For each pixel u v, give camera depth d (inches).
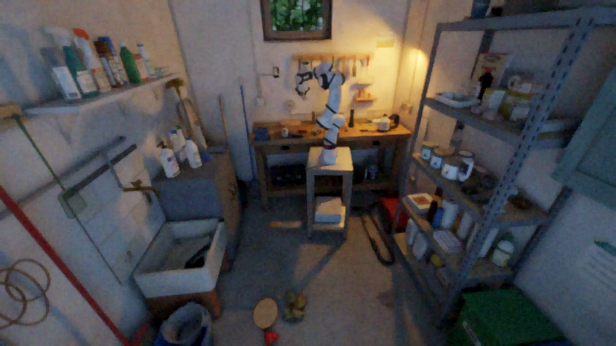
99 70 44.55
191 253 67.17
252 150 116.05
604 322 39.53
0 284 31.38
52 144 39.51
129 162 57.74
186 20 87.42
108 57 46.91
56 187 39.70
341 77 69.99
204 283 58.40
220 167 74.75
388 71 104.24
